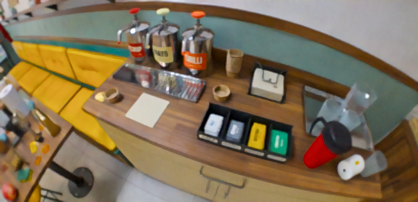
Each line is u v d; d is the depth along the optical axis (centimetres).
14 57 204.4
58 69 128.4
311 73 66.6
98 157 135.0
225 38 71.6
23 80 141.4
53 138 66.0
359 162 38.6
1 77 182.5
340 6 42.5
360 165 38.2
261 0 53.9
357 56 51.4
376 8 35.2
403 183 44.1
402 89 47.8
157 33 59.9
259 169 46.0
